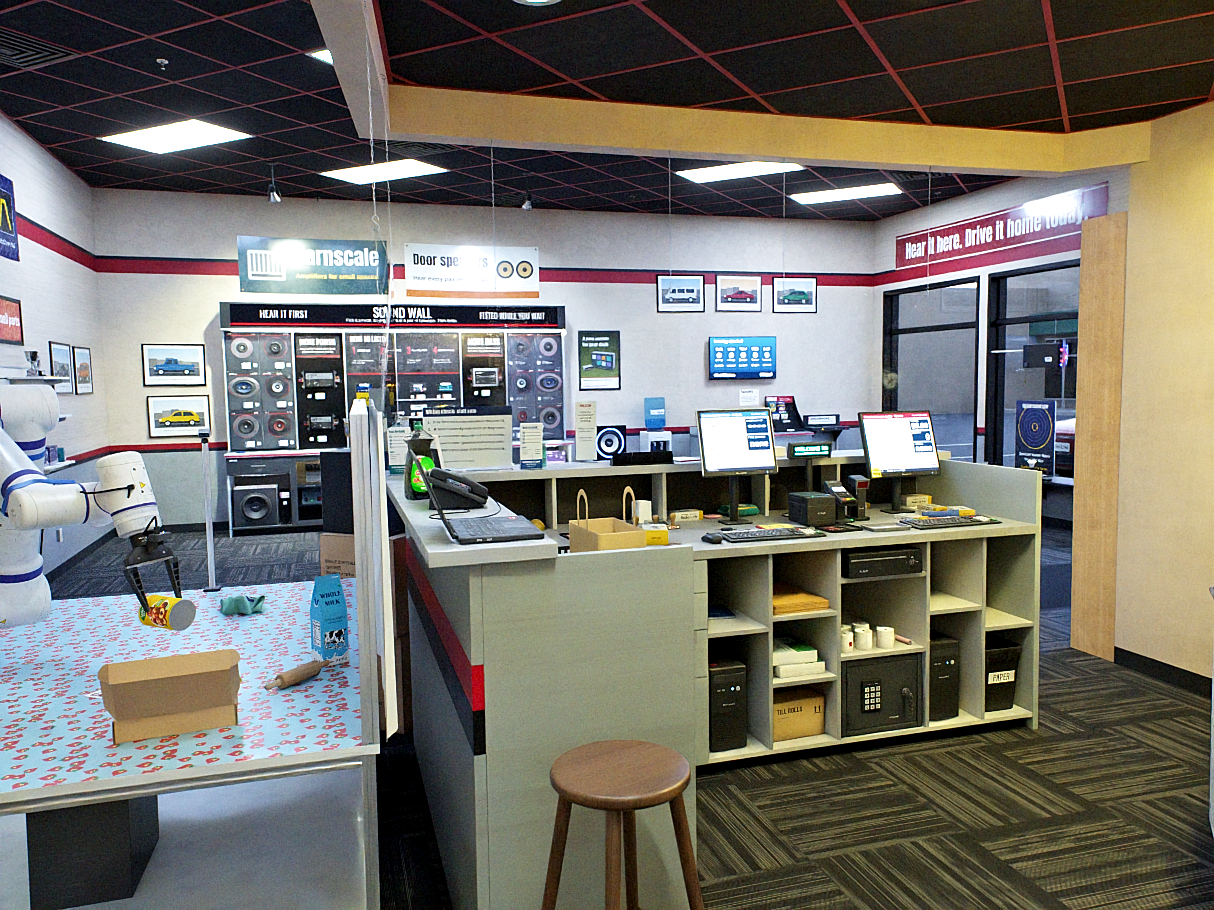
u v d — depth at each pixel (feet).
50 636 10.245
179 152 27.347
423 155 27.872
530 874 7.790
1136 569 16.449
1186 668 15.608
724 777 12.361
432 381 34.989
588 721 7.845
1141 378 16.185
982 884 9.759
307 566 27.054
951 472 15.411
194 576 25.967
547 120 13.754
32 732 7.425
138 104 22.705
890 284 40.282
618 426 36.055
